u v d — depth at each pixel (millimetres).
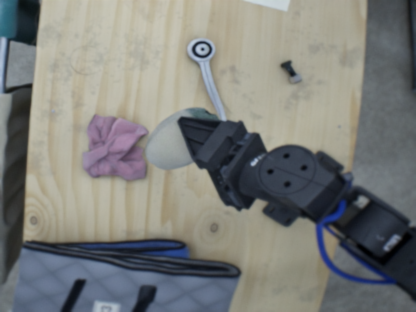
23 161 1244
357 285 1766
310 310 901
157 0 928
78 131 917
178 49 924
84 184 913
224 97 921
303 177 401
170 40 925
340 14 928
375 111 1798
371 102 1800
